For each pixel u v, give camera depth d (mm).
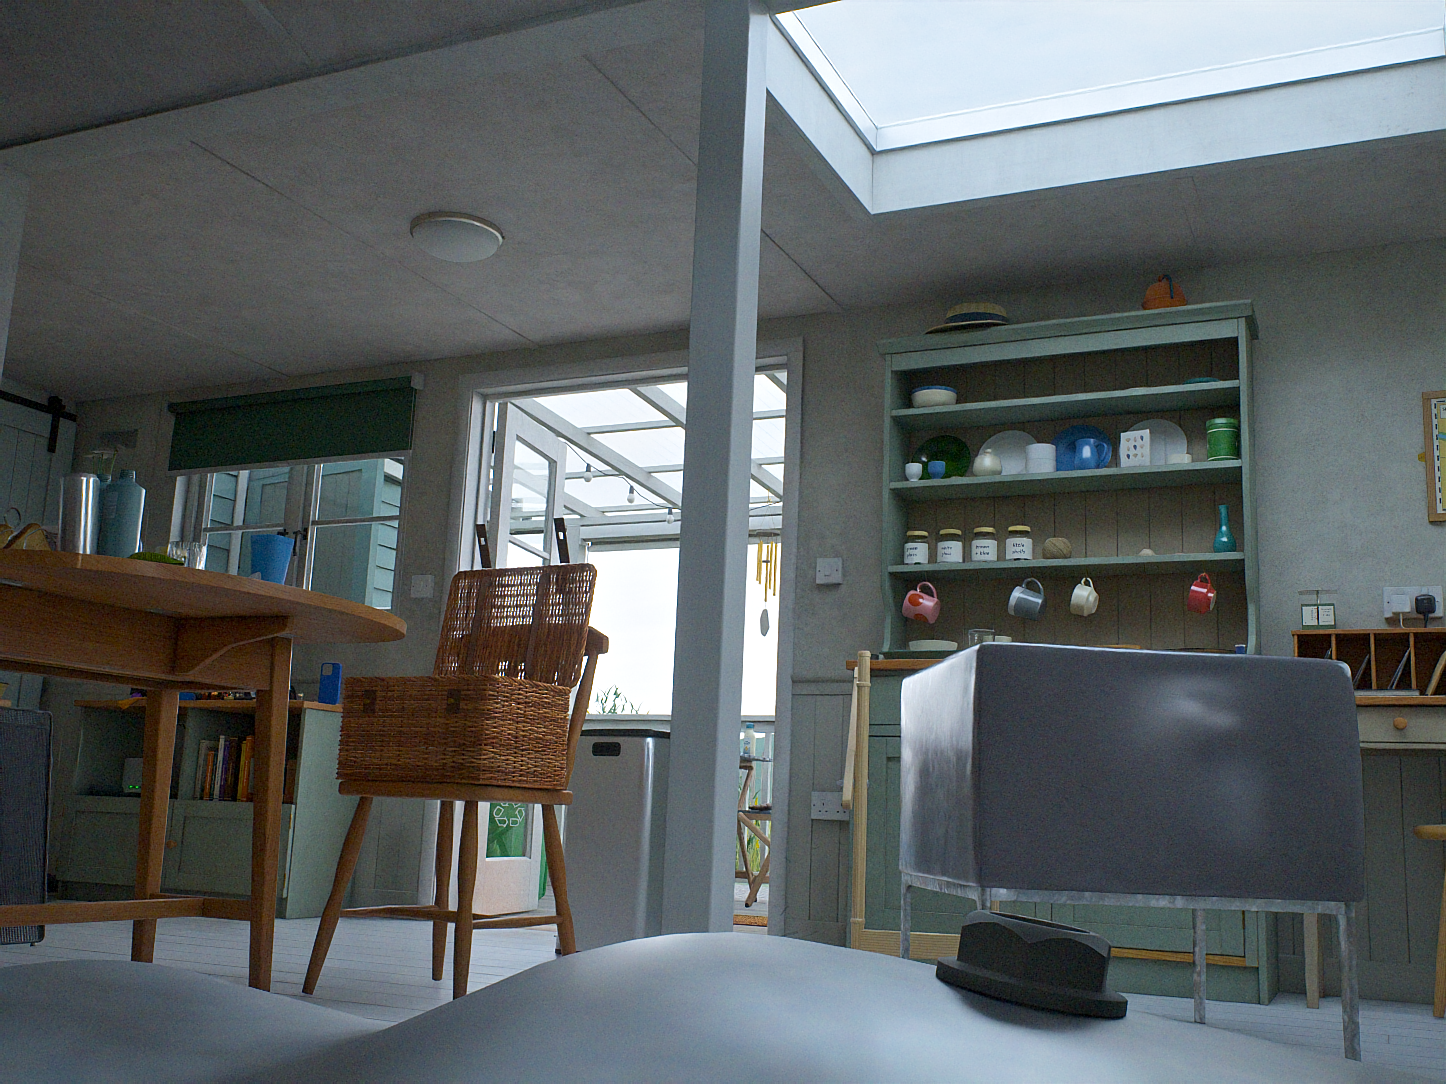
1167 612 4114
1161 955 3605
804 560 4672
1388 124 3459
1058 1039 92
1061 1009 100
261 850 2853
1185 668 2545
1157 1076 87
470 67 2884
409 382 5455
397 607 5341
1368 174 3668
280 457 5710
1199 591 3891
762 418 6580
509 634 3259
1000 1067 85
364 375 5628
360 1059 90
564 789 3122
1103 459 4129
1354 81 3513
